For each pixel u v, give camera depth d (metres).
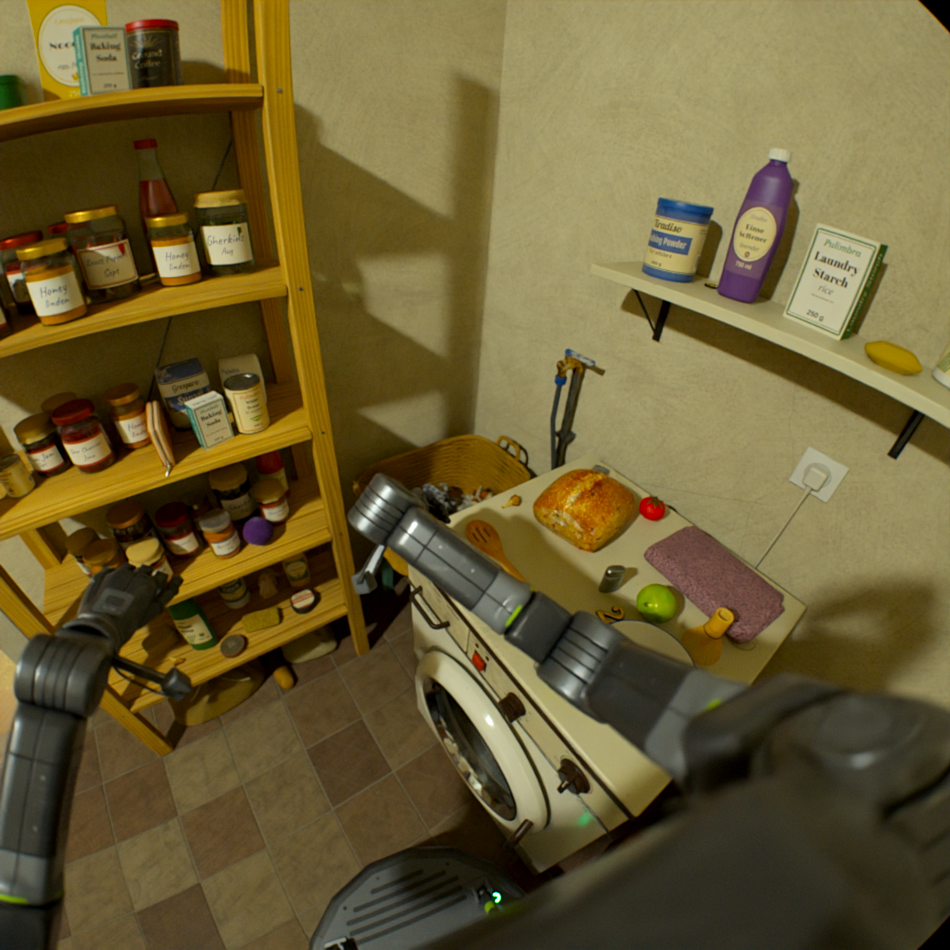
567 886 0.112
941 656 0.629
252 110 0.732
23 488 0.699
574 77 0.860
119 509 0.936
